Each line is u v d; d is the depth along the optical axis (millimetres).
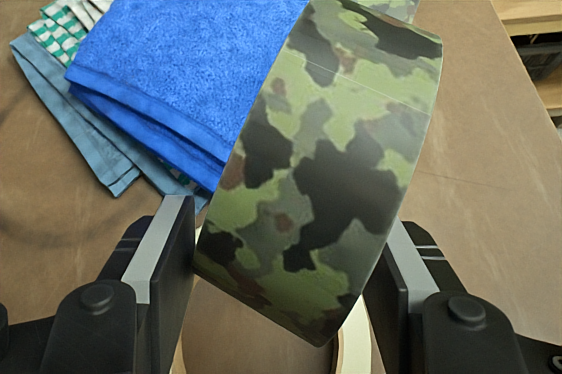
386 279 84
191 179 254
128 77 264
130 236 101
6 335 69
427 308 70
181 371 212
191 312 235
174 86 256
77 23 323
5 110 312
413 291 76
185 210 105
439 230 250
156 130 255
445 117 288
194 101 253
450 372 58
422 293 76
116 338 65
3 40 348
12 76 328
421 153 276
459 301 69
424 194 262
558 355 66
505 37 319
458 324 66
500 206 255
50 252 257
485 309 69
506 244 244
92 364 60
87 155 277
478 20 329
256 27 277
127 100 258
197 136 248
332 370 212
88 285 77
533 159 269
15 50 321
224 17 278
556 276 234
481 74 304
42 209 271
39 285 248
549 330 221
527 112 286
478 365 59
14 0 372
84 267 251
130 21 280
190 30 273
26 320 238
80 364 60
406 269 81
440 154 274
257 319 232
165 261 85
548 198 256
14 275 251
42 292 245
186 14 280
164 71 260
